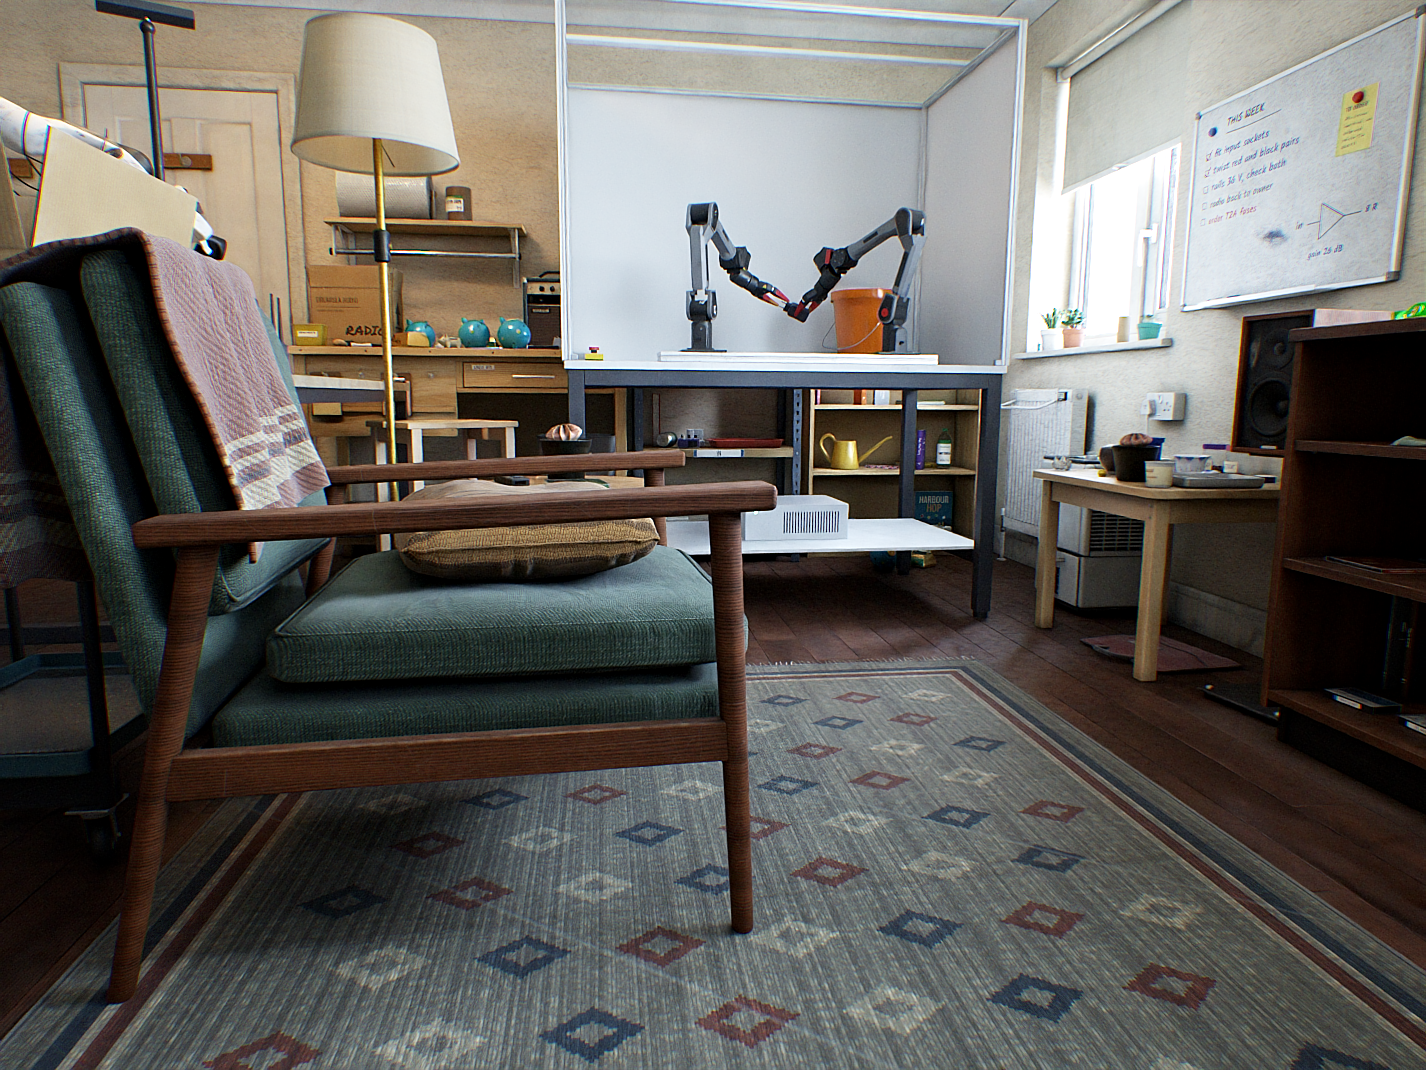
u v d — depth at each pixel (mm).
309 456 1385
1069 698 2209
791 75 4089
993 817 1564
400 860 1406
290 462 1370
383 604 1214
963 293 3207
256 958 1159
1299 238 2411
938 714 2073
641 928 1230
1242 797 1661
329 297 3626
